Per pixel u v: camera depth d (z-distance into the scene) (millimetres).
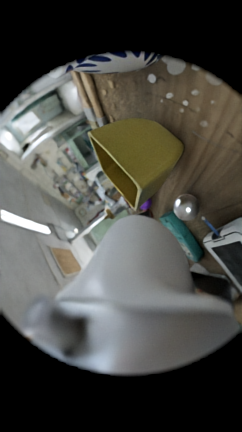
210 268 287
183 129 108
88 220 4791
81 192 4735
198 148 111
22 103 1074
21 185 2131
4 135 1988
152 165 96
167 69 56
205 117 75
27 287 919
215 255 173
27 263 1180
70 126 2386
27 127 2999
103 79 118
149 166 95
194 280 64
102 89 142
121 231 51
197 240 263
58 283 1470
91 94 155
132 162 95
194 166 136
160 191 272
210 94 53
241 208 105
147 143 102
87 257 3230
